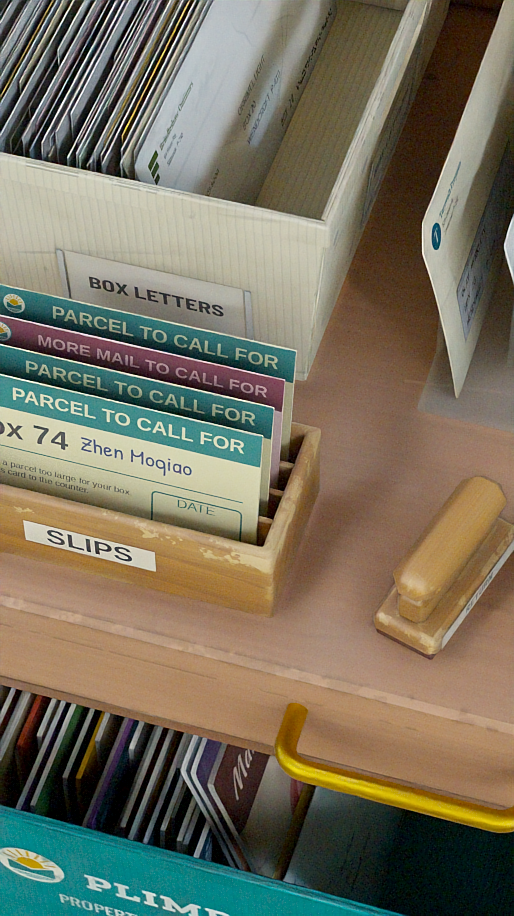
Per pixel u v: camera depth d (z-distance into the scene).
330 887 1.435
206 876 1.232
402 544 1.017
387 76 1.031
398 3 1.230
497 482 0.989
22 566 1.011
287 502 0.975
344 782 1.008
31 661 1.075
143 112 1.042
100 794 1.344
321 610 0.995
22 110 1.056
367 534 1.021
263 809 1.361
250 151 1.130
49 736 1.371
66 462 0.984
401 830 1.564
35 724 1.385
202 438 0.952
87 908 1.336
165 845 1.343
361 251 1.129
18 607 1.000
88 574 1.008
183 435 0.954
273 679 0.981
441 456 1.048
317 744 1.055
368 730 1.032
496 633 0.987
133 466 0.974
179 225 1.004
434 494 1.034
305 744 1.058
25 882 1.331
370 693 0.970
